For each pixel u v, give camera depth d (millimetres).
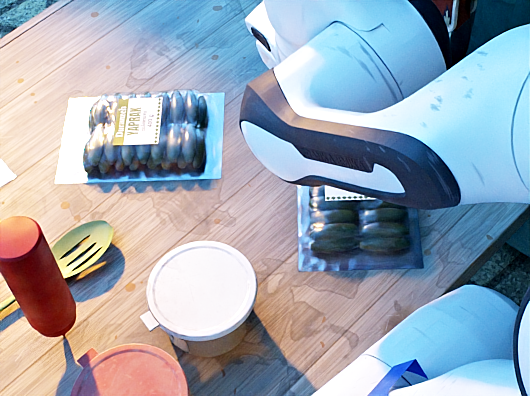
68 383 1042
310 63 711
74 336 1077
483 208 1149
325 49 715
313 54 716
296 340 1057
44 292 952
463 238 1125
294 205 1169
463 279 1111
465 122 535
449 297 735
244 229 1152
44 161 1235
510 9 1397
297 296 1091
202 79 1306
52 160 1235
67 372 1050
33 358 1063
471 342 692
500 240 1137
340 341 1053
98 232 1150
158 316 1000
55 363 1058
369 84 705
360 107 707
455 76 555
